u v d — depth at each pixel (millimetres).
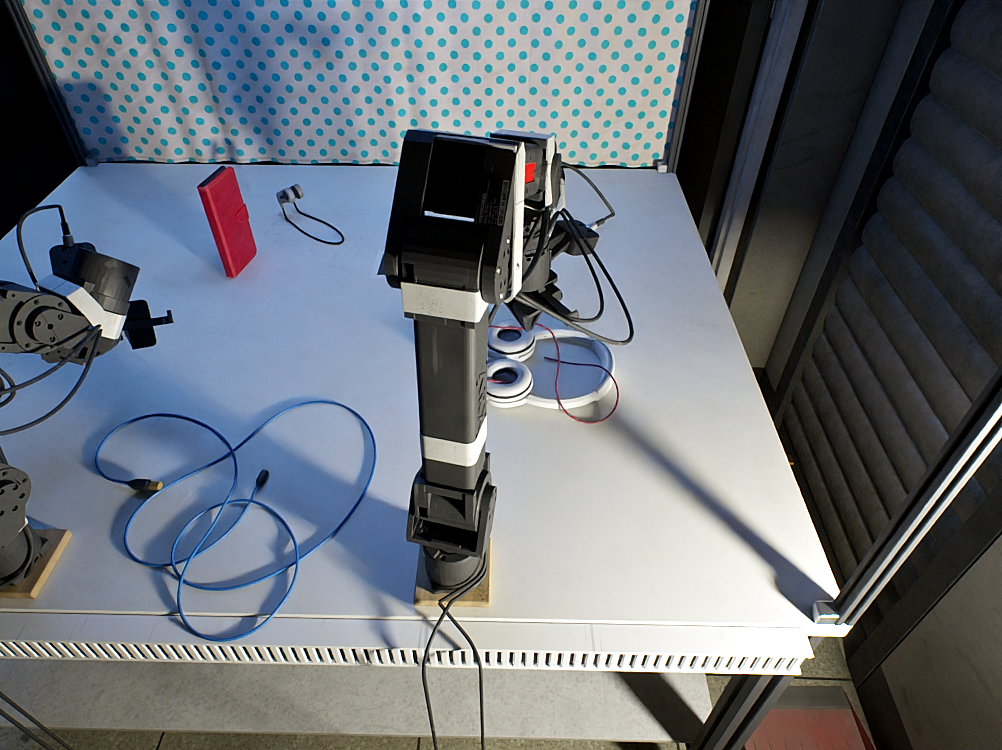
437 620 690
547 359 984
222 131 1421
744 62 1414
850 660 1369
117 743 1270
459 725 1077
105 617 689
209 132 1419
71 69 1334
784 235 1587
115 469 829
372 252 1196
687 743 1094
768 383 1848
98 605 696
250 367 969
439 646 668
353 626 683
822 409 1559
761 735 1280
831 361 1529
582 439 868
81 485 811
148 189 1369
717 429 882
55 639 672
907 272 1240
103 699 1105
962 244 1090
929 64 1170
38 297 636
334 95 1360
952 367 1106
